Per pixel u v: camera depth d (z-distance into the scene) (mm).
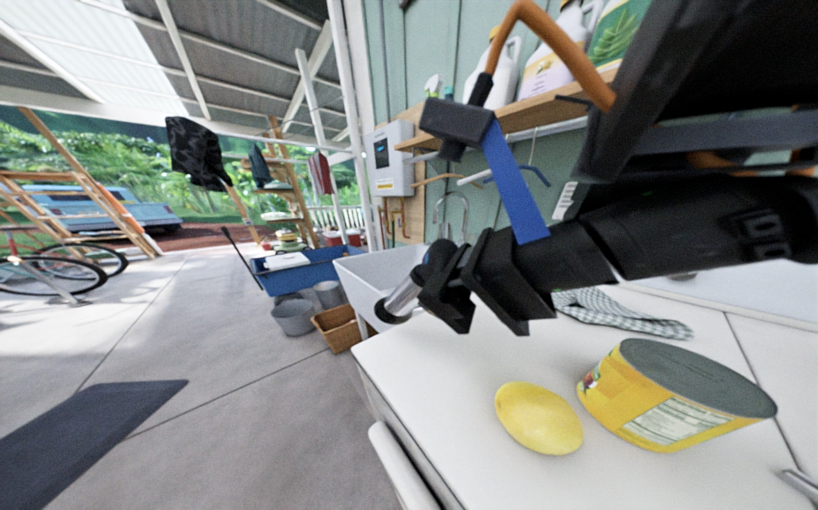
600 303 370
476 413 193
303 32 1640
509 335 302
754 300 339
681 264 80
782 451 163
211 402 906
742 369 240
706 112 70
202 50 1799
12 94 2076
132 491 632
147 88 2316
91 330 1412
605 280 98
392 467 236
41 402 912
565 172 598
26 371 1077
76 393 949
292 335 1325
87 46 1705
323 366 1096
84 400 904
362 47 986
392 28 839
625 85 71
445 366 247
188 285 2137
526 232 111
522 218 107
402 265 1090
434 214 714
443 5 666
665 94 59
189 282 2214
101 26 1538
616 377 166
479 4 595
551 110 443
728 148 71
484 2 584
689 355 164
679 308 371
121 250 2939
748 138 66
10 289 1706
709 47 52
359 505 600
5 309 1691
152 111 2625
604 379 177
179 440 764
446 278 111
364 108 1157
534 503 136
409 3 747
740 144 68
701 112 70
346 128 3585
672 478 148
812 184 55
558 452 143
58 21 1487
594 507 134
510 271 98
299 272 1531
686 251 76
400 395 211
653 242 80
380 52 934
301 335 1345
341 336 1109
